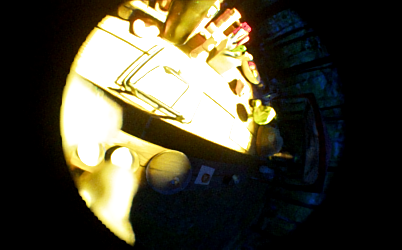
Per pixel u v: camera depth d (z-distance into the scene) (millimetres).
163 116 190
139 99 156
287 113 8961
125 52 125
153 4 140
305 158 2478
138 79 135
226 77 366
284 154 645
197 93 225
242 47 175
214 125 291
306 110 2218
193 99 216
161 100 166
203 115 265
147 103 167
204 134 262
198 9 106
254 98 590
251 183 2283
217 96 313
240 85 357
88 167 176
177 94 189
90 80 82
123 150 308
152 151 410
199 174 585
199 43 279
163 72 169
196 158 584
